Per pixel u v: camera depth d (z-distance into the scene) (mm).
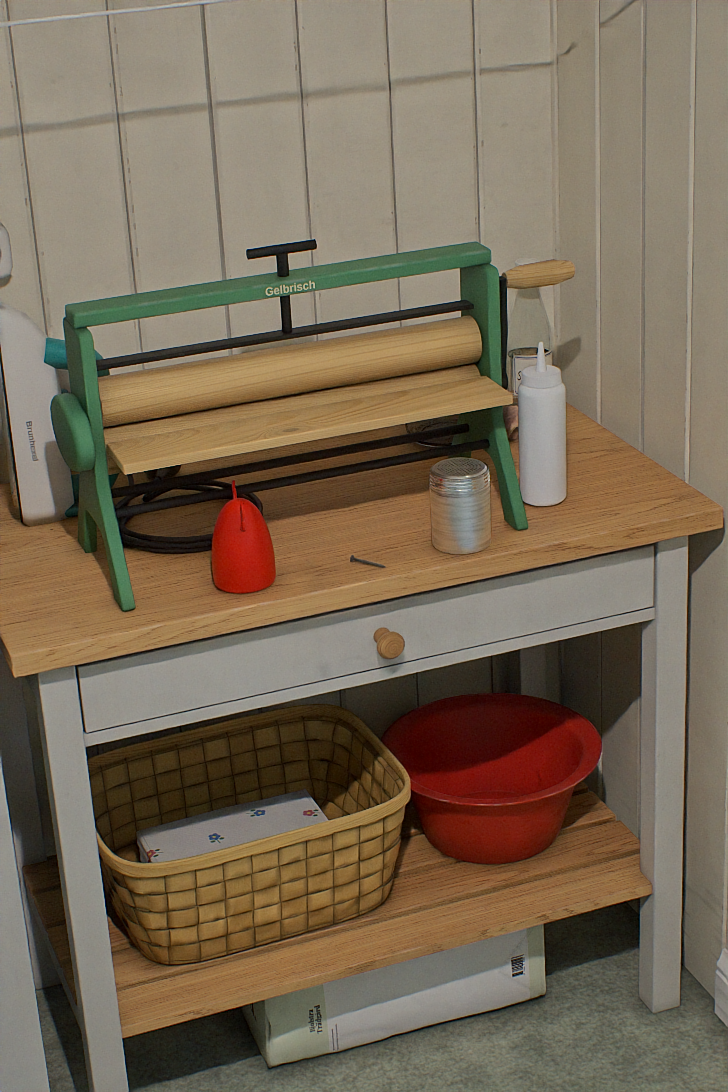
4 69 2340
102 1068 2348
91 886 2248
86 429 2115
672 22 2272
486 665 2908
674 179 2338
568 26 2521
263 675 2232
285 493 2446
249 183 2502
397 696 2872
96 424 2133
